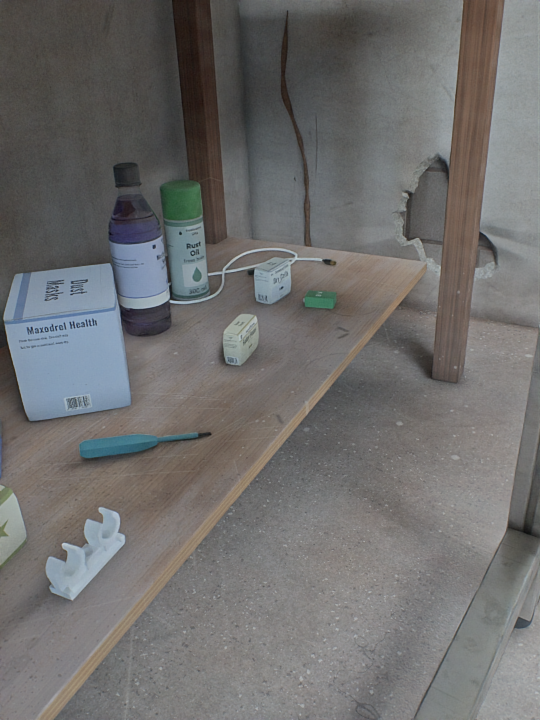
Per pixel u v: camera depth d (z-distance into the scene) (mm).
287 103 1412
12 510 584
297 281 1131
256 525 910
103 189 1123
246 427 757
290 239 1563
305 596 800
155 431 758
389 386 1212
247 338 885
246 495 966
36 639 517
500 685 688
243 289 1110
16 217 973
